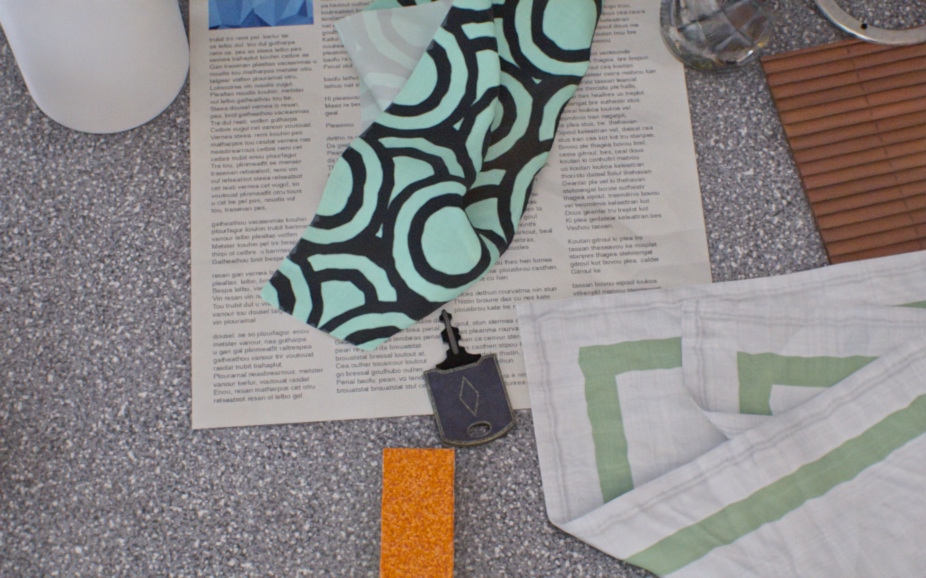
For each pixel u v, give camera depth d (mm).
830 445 710
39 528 701
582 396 723
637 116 776
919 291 739
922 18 798
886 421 713
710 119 776
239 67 784
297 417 719
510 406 718
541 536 701
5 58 786
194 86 780
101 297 741
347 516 704
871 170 763
